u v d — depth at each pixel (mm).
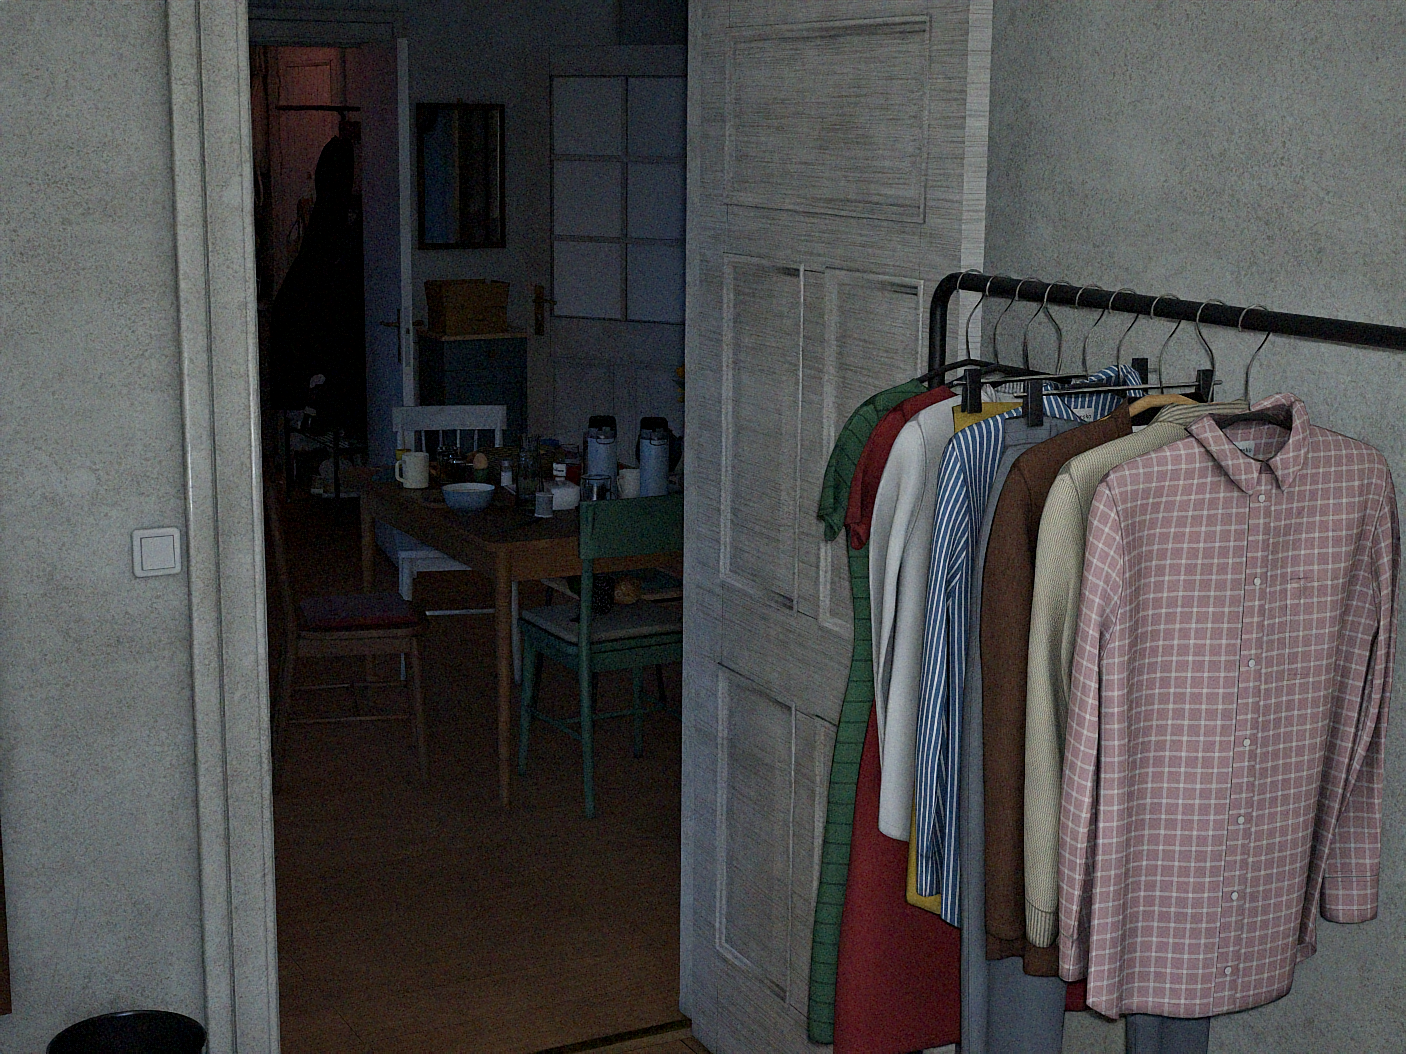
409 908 4884
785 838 3790
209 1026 3701
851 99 3368
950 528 2649
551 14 9072
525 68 8639
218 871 3656
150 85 3387
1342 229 2728
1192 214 2979
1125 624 2407
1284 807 2577
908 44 3210
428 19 8815
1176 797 2531
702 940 4133
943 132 3130
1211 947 2573
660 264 8530
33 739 3486
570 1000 4390
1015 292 2849
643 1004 4374
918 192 3220
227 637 3597
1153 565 2456
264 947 3735
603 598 5687
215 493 3543
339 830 5405
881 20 3256
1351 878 2683
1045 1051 2799
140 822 3599
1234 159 2895
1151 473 2407
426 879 5068
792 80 3538
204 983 3698
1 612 3424
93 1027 3582
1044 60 3248
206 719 3596
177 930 3666
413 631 5668
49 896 3546
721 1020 4082
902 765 2838
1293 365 2827
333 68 9809
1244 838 2553
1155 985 2583
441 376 8826
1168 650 2490
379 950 4639
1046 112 3254
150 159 3408
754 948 3931
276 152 10671
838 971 2986
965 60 3063
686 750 4213
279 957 4595
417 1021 4281
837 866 3006
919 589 2799
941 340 3031
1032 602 2496
